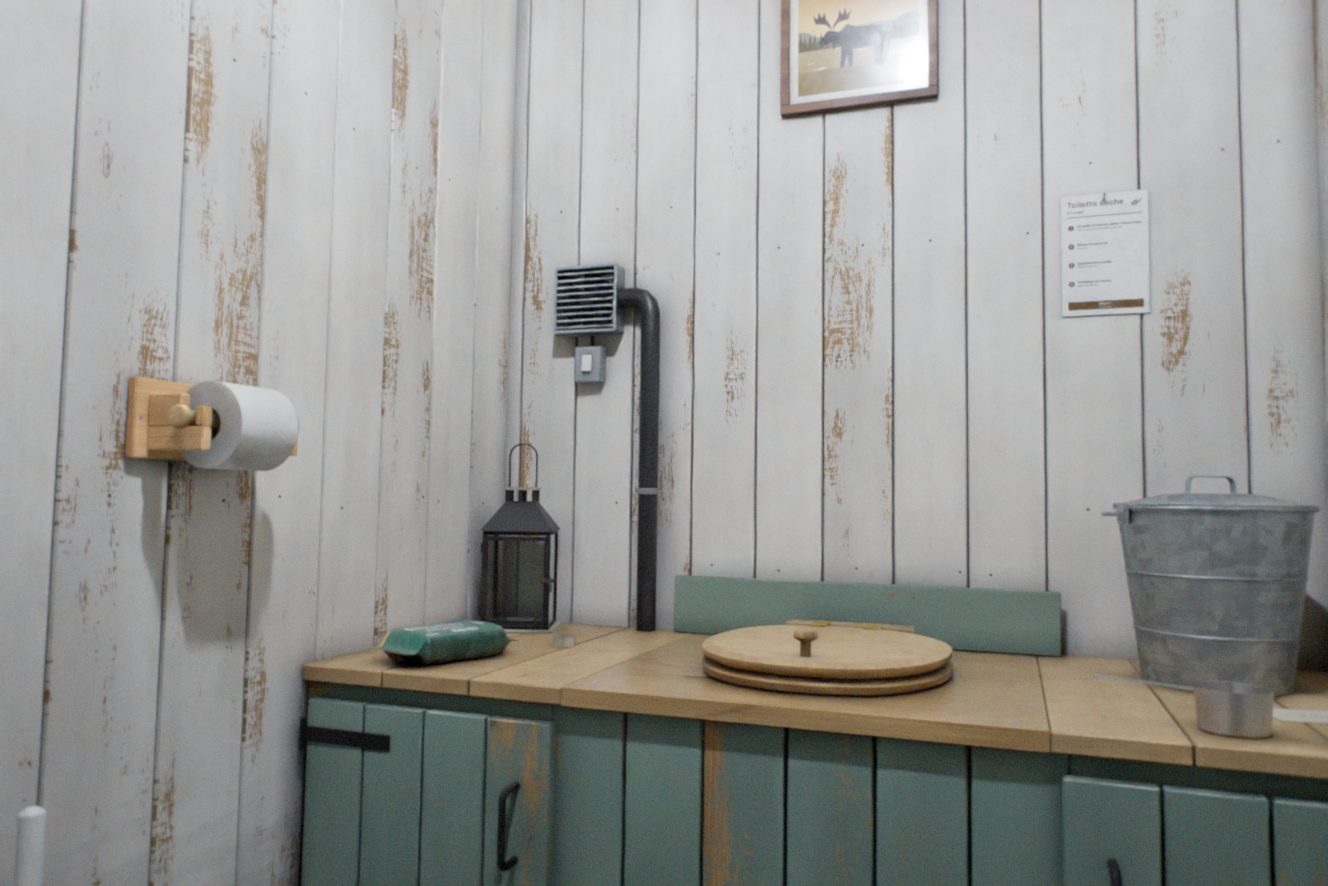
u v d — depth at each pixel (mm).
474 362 1922
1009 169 1726
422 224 1754
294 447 1286
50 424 1070
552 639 1732
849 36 1836
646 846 1251
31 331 1050
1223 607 1294
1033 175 1711
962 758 1124
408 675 1376
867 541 1769
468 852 1318
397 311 1679
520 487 1867
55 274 1077
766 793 1201
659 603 1901
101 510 1129
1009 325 1708
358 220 1581
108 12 1144
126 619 1159
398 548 1676
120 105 1158
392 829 1362
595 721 1287
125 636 1158
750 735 1213
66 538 1087
